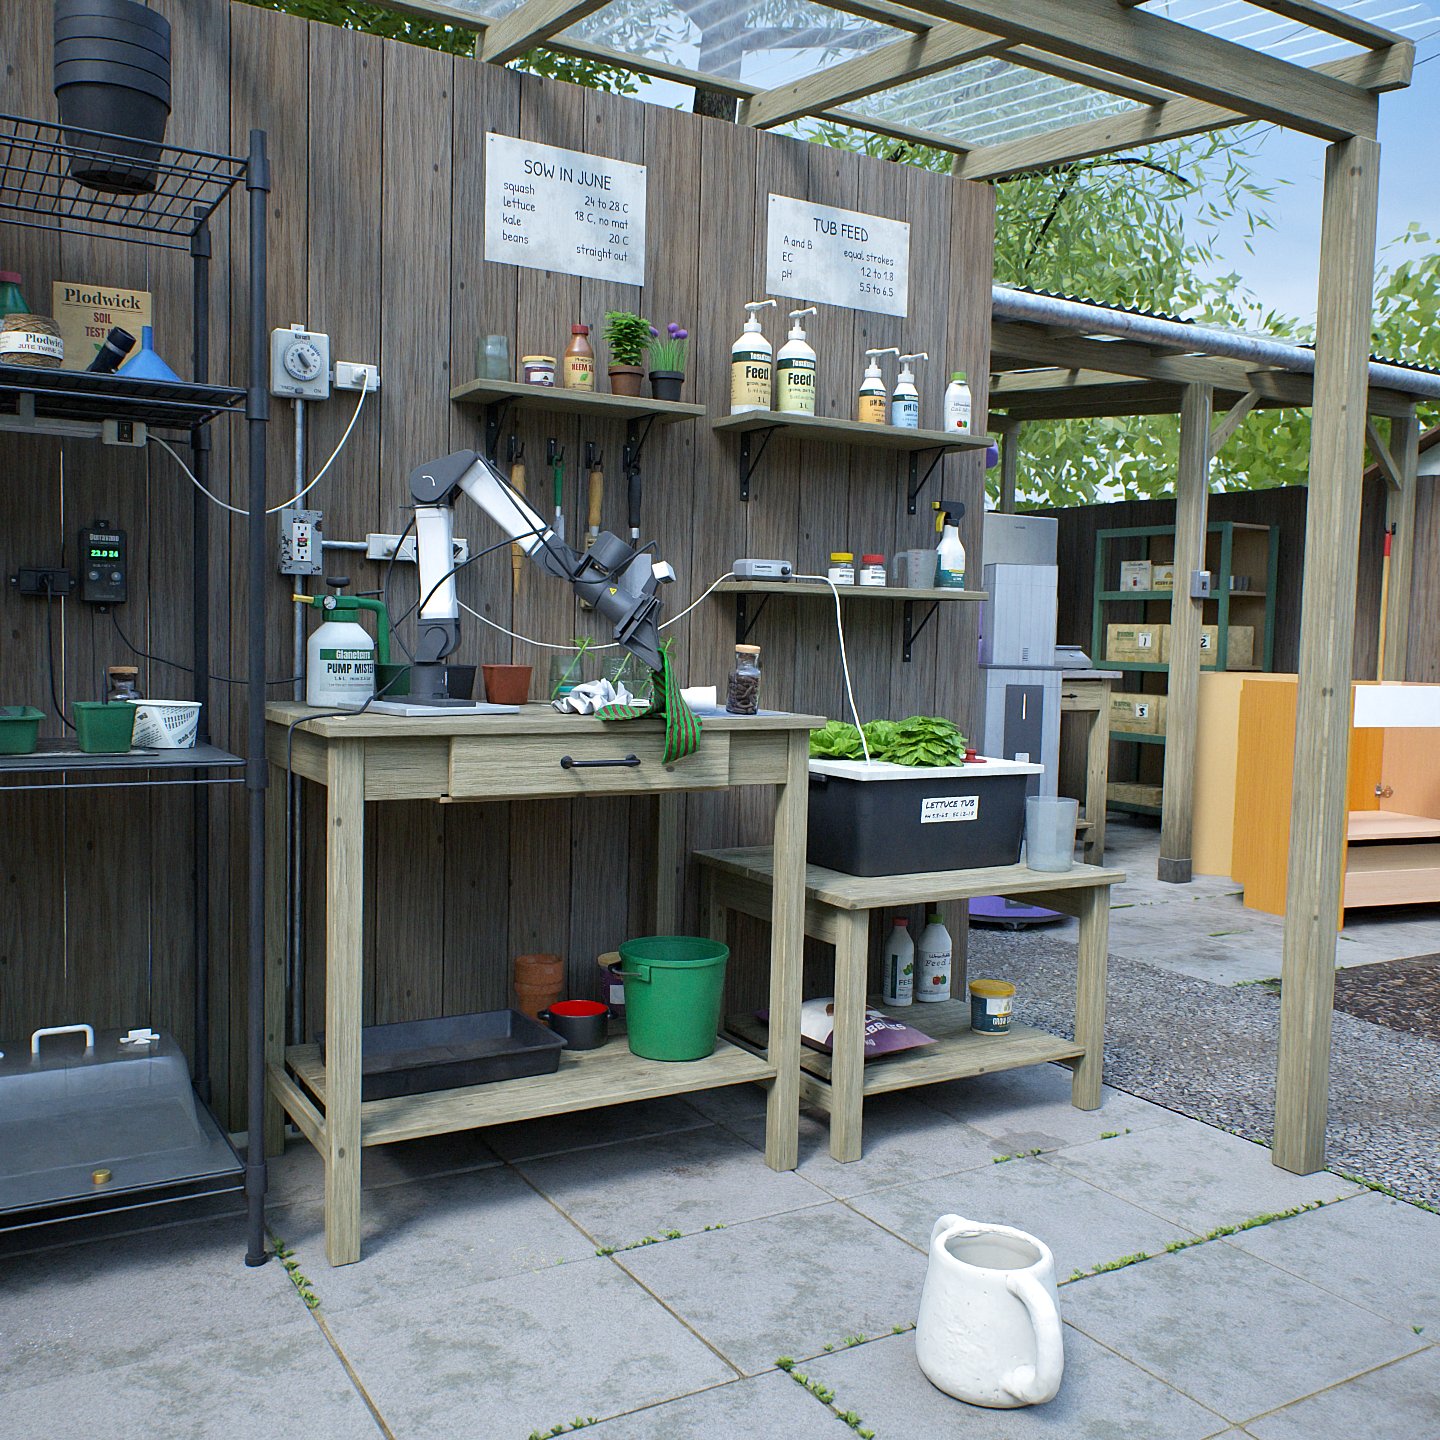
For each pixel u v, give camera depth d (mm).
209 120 2496
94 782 2477
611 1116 2878
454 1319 2020
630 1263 2213
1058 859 3104
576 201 2867
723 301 3061
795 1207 2448
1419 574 6514
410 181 2689
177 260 2486
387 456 2704
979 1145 2766
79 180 2152
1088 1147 2769
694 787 2431
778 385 3071
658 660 2378
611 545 2368
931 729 2899
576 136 2857
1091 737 6002
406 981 2800
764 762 2523
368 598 2512
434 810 2805
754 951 3226
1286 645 7143
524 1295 2098
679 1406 1810
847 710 3313
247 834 2620
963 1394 1814
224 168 2515
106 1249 2218
